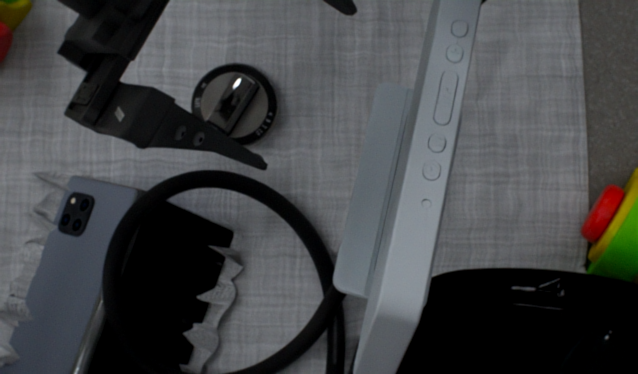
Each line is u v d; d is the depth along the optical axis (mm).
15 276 908
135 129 473
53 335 874
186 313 892
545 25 941
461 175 921
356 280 620
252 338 901
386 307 520
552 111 929
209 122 901
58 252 899
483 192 918
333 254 909
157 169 918
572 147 924
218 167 923
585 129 927
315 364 897
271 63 937
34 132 929
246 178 892
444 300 805
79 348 855
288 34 941
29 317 889
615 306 783
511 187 919
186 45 940
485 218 913
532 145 925
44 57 939
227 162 924
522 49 938
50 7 946
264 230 913
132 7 476
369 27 942
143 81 933
